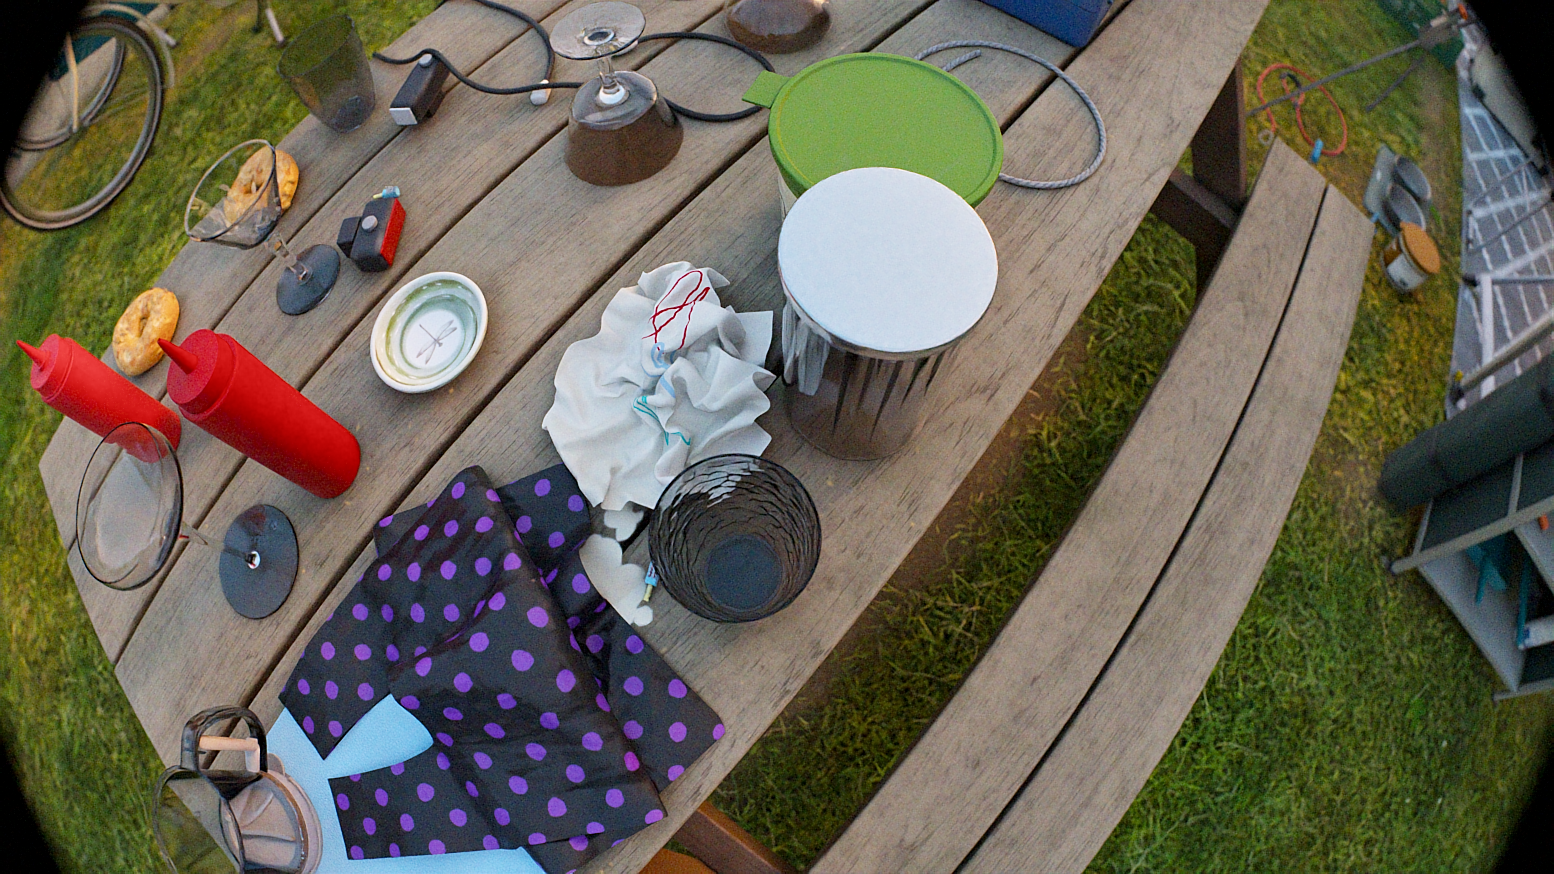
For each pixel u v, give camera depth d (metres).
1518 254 1.523
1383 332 1.382
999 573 1.211
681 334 0.470
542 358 0.513
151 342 0.496
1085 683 0.731
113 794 1.008
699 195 0.557
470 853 0.404
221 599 0.453
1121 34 0.640
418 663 0.383
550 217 0.551
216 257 0.551
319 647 0.427
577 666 0.406
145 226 1.471
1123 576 0.767
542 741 0.399
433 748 0.415
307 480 0.440
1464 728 1.071
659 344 0.473
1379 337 1.377
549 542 0.468
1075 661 0.739
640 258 0.538
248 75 1.636
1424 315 1.408
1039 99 0.599
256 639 0.445
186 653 0.437
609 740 0.400
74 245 1.471
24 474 1.243
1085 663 0.738
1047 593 0.762
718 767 0.431
